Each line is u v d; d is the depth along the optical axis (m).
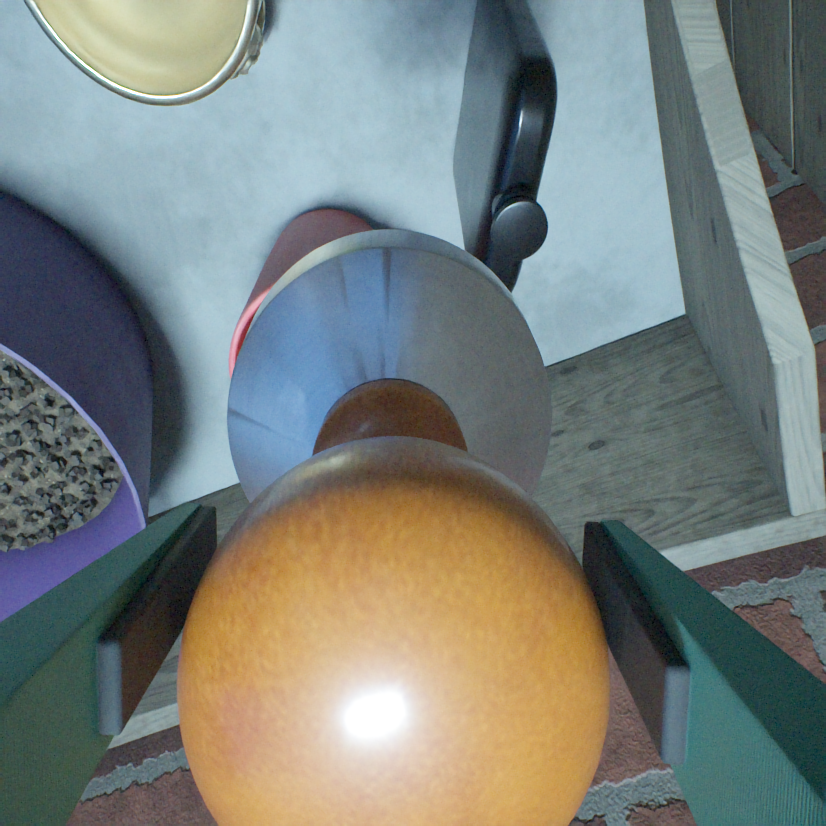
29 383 0.461
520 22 0.337
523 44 0.319
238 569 0.075
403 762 0.070
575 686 0.075
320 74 0.424
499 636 0.071
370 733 0.070
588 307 0.512
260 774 0.073
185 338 0.519
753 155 0.345
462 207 0.394
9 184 0.458
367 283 0.123
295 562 0.072
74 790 0.067
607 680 0.081
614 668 0.414
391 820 0.072
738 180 0.346
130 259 0.485
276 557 0.073
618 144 0.451
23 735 0.058
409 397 0.118
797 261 0.555
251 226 0.473
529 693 0.072
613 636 0.084
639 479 0.444
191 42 0.390
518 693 0.072
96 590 0.073
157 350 0.524
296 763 0.072
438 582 0.070
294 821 0.074
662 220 0.479
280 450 0.130
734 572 0.423
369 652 0.069
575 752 0.077
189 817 0.462
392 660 0.069
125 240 0.478
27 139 0.444
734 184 0.346
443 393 0.123
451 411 0.124
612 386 0.500
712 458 0.435
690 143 0.381
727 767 0.061
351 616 0.069
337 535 0.072
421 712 0.070
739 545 0.406
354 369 0.123
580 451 0.475
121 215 0.469
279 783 0.073
